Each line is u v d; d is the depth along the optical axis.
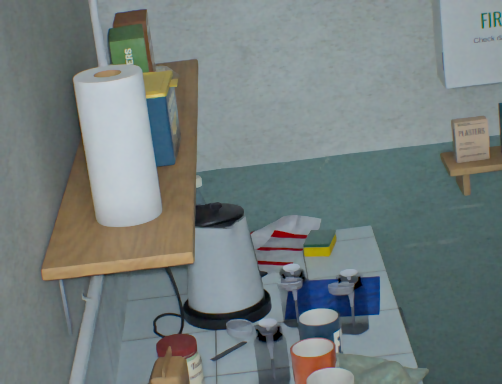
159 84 2.286
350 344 2.574
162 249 1.914
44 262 1.918
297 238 3.121
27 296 1.795
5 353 1.607
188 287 2.738
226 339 2.657
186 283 2.947
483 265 3.201
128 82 1.956
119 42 2.453
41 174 2.030
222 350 2.613
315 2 2.980
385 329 2.619
